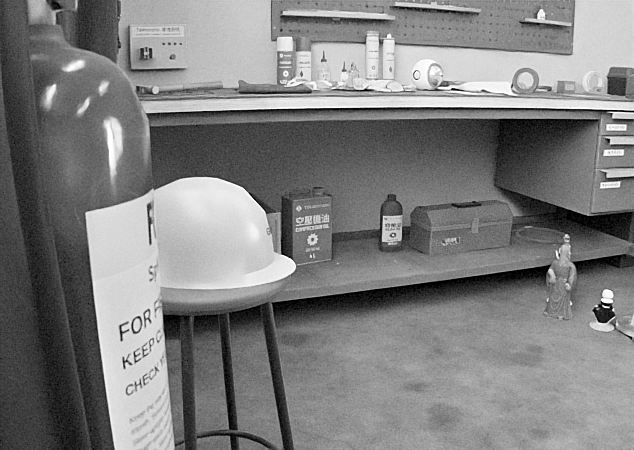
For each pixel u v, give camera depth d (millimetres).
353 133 2576
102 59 337
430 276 2227
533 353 1938
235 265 902
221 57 2307
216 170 2422
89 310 327
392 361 1903
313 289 2078
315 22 2392
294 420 1576
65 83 302
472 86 2028
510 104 1930
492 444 1454
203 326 2159
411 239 2538
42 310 289
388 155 2659
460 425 1543
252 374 1820
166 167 2351
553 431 1495
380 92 1901
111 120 320
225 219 895
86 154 307
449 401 1662
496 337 2065
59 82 300
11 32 258
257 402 1663
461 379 1783
